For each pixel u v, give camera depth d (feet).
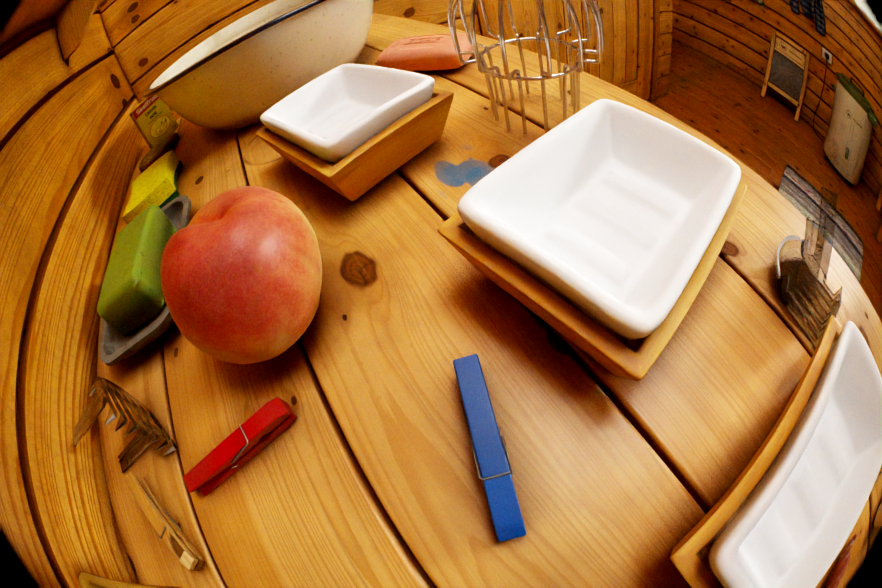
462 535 0.383
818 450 0.232
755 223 0.539
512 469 0.420
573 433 0.431
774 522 0.206
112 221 1.070
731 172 0.420
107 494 0.445
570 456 0.415
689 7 5.199
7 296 0.326
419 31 1.408
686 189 0.504
